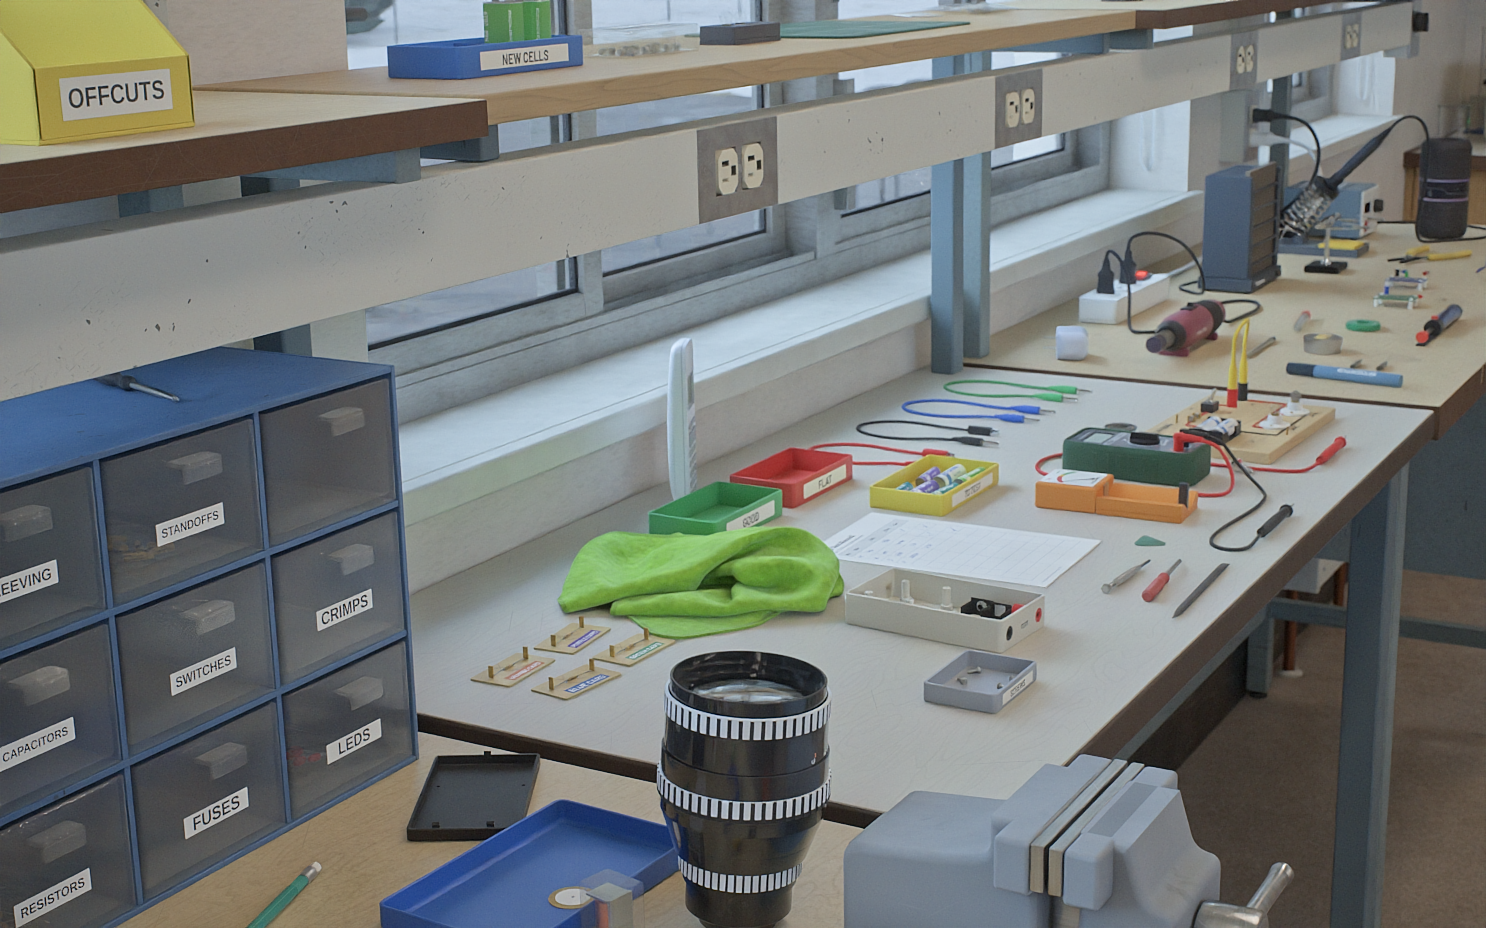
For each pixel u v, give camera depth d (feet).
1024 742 4.376
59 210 4.304
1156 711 4.760
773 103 8.017
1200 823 10.881
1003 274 8.583
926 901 3.322
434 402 6.156
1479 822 10.826
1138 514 5.982
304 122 3.603
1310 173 12.918
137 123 3.453
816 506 6.187
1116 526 5.922
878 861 3.351
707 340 7.160
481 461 5.582
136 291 3.431
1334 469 6.485
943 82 6.234
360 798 4.159
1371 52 10.609
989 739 4.396
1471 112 16.685
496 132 4.320
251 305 3.672
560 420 6.032
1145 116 10.832
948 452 6.686
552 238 4.455
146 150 3.281
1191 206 10.673
